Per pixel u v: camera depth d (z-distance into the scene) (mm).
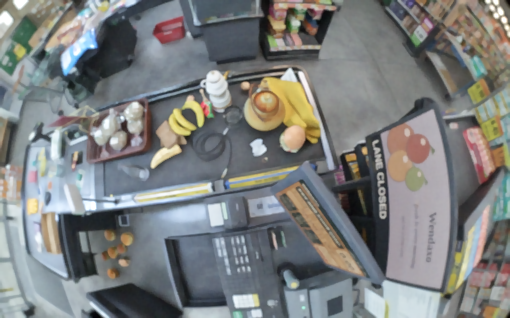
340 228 333
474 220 191
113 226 1343
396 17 2165
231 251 624
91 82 1603
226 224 677
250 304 562
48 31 1552
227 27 1427
